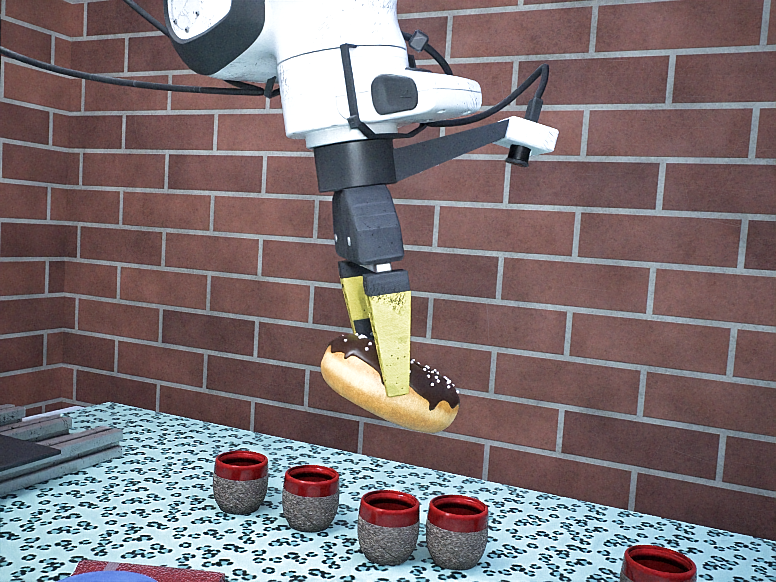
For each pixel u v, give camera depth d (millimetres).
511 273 1154
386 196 470
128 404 1500
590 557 844
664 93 1049
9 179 1419
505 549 851
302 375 1324
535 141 510
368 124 475
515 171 1144
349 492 1003
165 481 1001
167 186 1432
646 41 1056
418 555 820
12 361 1462
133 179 1467
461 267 1188
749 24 1000
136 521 864
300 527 859
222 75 530
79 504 904
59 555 767
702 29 1025
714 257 1032
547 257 1130
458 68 1175
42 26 1455
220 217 1383
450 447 1211
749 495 1027
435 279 1208
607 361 1100
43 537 806
